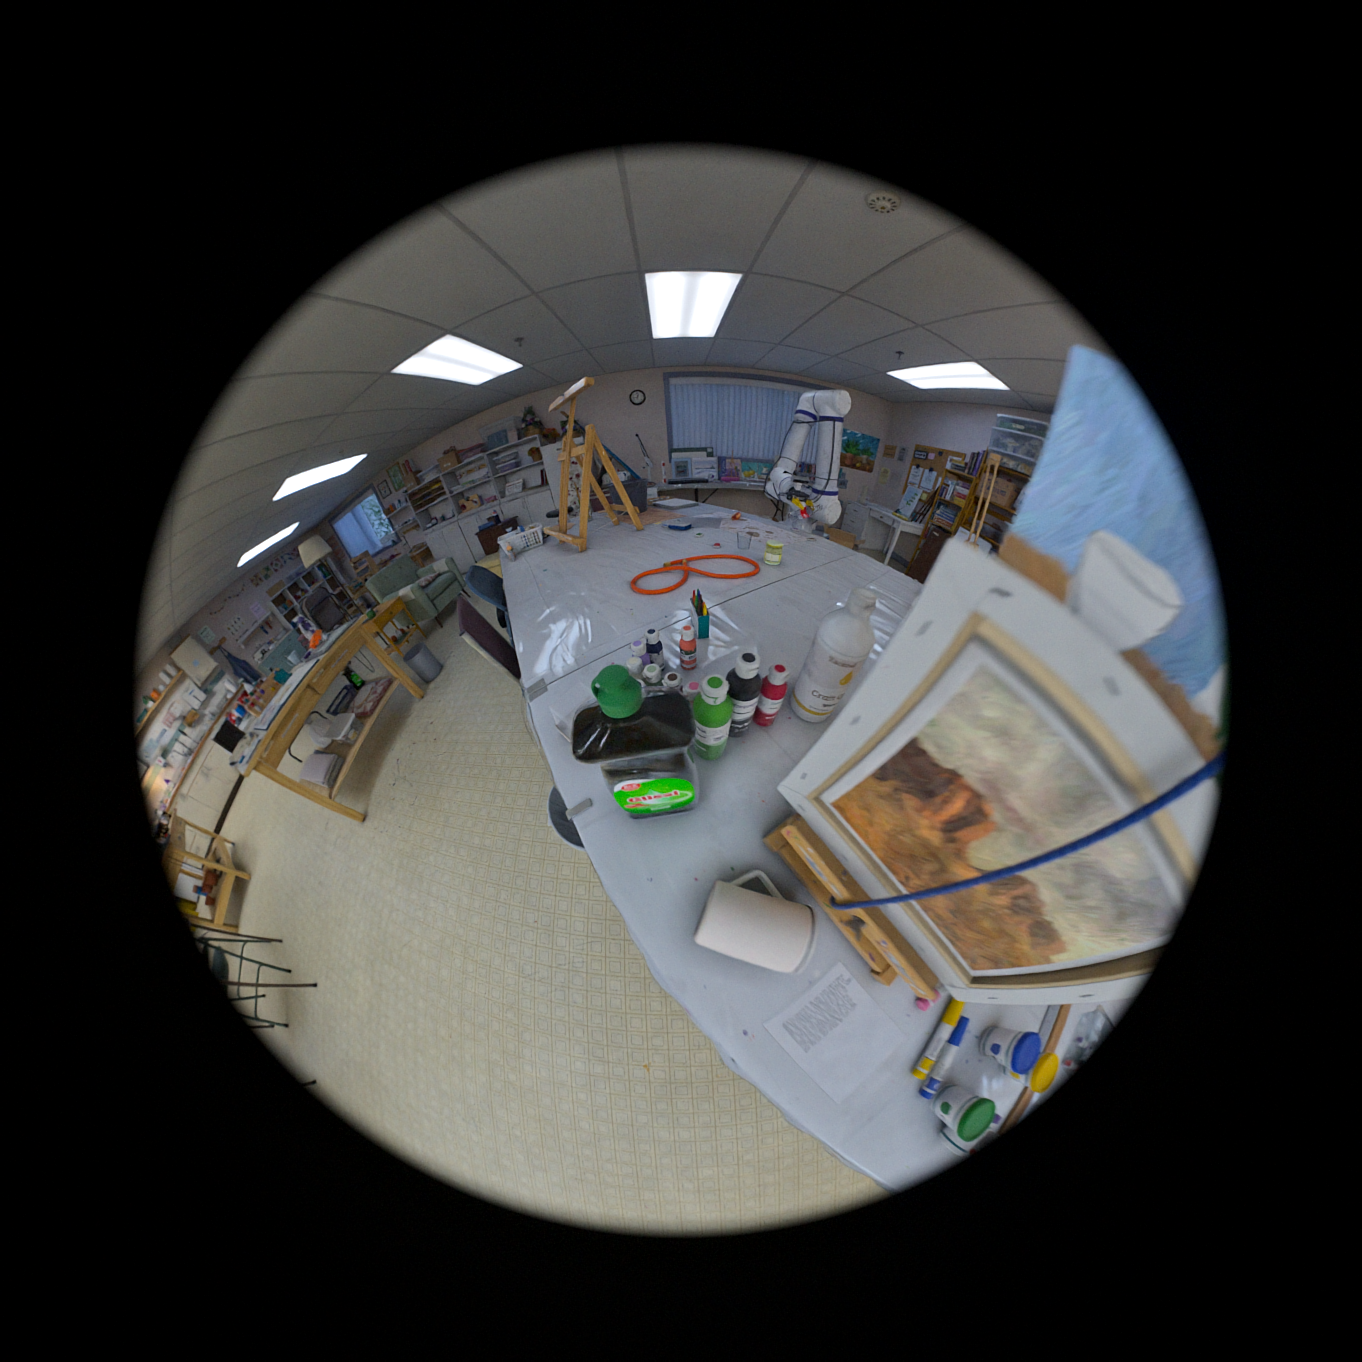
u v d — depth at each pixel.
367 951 0.398
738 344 1.232
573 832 0.805
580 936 0.682
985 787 0.096
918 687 0.121
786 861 0.281
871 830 0.183
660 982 0.214
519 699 1.454
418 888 0.695
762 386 1.968
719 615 0.661
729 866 0.297
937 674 0.109
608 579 0.849
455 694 1.517
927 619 0.105
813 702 0.397
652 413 2.270
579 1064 0.337
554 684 0.528
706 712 0.308
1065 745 0.052
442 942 0.564
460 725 1.334
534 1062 0.311
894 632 0.604
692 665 0.523
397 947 0.477
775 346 1.183
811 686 0.382
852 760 0.179
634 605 0.717
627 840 0.325
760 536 1.114
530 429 2.047
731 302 0.639
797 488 0.931
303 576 1.841
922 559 2.146
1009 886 0.073
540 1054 0.340
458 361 0.684
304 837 0.639
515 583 0.933
